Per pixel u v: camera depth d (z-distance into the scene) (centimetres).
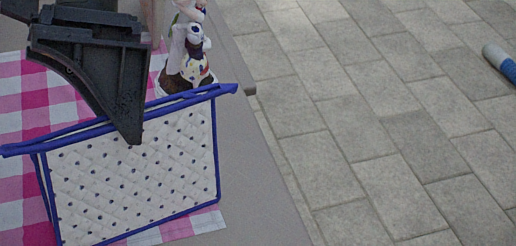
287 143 148.4
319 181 138.9
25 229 56.6
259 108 158.5
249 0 201.6
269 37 184.8
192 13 66.9
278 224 58.2
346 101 161.9
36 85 73.4
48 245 55.3
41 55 52.7
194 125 54.6
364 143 149.4
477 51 182.6
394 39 186.2
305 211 131.9
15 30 82.6
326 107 159.7
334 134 151.6
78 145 49.7
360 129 153.4
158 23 78.2
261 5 199.4
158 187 55.5
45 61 52.8
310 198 134.8
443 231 129.0
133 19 50.7
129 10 87.7
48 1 88.9
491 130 155.1
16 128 67.3
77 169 50.7
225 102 72.2
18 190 60.3
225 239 56.6
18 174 62.0
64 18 47.6
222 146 66.3
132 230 56.3
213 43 81.8
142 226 56.6
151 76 75.5
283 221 58.5
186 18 68.1
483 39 187.9
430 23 194.2
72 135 50.1
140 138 50.7
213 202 59.5
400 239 127.2
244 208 59.6
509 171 143.5
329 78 169.6
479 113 159.7
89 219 53.4
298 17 194.3
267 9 197.5
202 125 55.0
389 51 181.0
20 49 79.2
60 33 46.4
